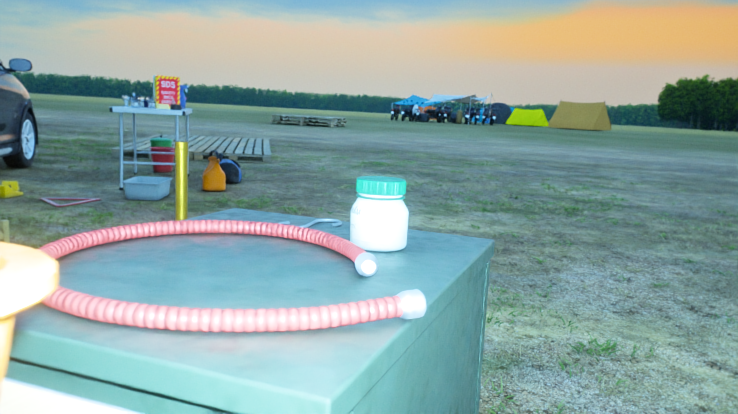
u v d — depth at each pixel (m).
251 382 0.366
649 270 3.605
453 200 6.002
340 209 5.170
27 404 0.286
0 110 5.930
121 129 5.587
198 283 0.552
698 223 5.363
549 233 4.574
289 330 0.446
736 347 2.444
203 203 5.131
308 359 0.400
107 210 4.618
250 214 0.899
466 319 0.696
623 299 3.001
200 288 0.538
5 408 0.282
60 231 3.856
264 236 0.757
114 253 0.643
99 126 15.955
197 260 0.630
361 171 8.271
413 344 0.502
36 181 5.892
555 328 2.542
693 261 3.820
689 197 7.165
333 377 0.376
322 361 0.398
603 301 2.951
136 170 6.743
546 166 10.535
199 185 6.175
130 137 12.523
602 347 2.335
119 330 0.435
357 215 0.706
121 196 5.278
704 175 10.210
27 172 6.491
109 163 7.706
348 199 5.744
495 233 4.388
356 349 0.420
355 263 0.599
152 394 0.421
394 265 0.649
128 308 0.437
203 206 4.989
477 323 0.763
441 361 0.602
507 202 6.047
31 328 0.432
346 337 0.441
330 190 6.287
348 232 0.806
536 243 4.196
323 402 0.348
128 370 0.398
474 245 0.765
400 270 0.630
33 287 0.210
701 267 3.748
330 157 10.227
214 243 0.708
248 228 0.757
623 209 5.970
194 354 0.400
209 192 5.748
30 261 0.231
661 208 6.164
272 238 0.748
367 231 0.700
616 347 2.369
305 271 0.609
